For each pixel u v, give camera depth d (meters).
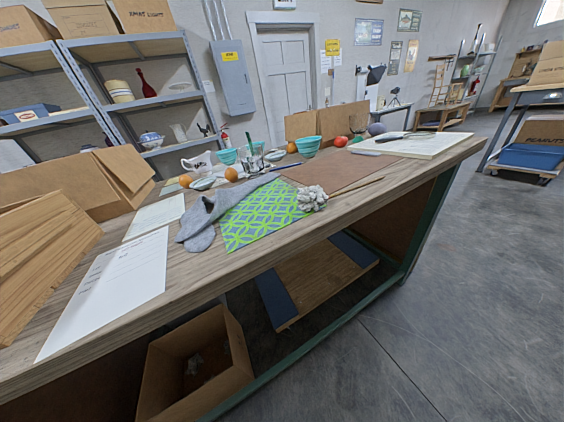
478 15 3.344
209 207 0.393
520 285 0.779
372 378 0.623
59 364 0.157
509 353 0.591
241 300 1.023
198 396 0.510
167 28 1.242
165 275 0.224
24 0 1.065
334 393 0.609
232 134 2.169
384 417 0.533
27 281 0.206
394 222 0.920
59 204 0.294
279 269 1.010
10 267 0.185
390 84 3.041
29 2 1.080
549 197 1.243
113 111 1.444
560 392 0.474
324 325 0.820
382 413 0.542
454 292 0.825
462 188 1.591
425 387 0.572
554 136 1.393
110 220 0.443
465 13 3.140
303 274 0.947
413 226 0.822
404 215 0.841
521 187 1.422
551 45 1.160
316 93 2.454
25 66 1.129
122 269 0.250
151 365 0.590
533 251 0.909
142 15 1.150
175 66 1.632
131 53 1.372
